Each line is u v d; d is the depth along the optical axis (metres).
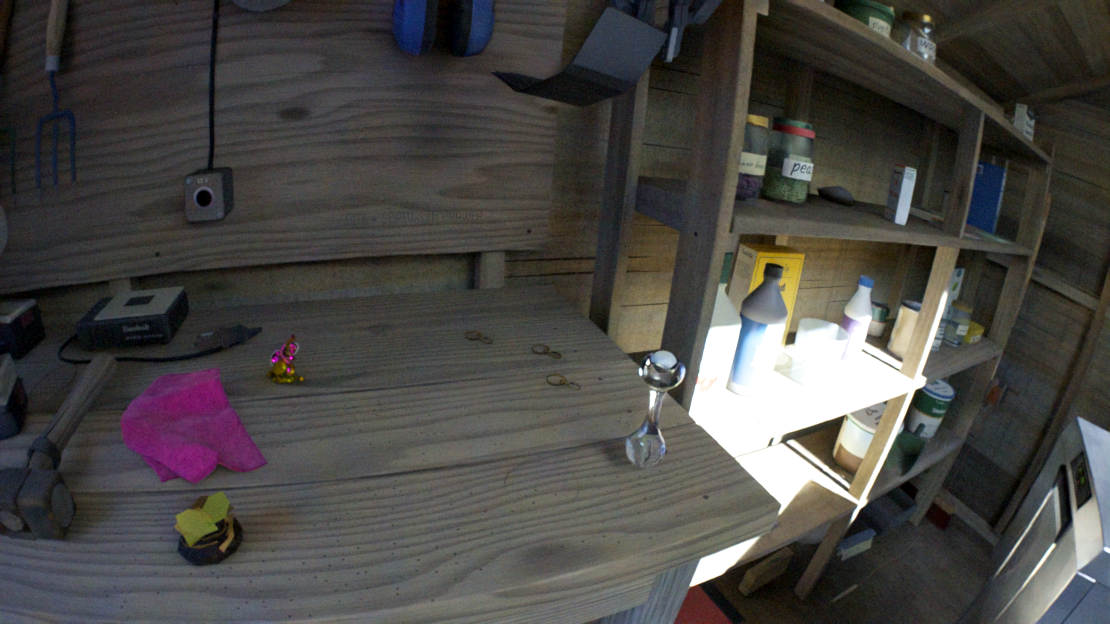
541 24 0.634
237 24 0.488
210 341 0.507
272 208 0.607
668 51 0.429
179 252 0.574
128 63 0.442
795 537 0.950
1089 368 0.990
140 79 0.459
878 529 1.405
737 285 0.911
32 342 0.444
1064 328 1.087
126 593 0.219
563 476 0.400
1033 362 1.212
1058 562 0.359
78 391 0.348
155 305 0.513
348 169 0.626
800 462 1.191
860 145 1.007
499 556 0.317
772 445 1.327
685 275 0.606
